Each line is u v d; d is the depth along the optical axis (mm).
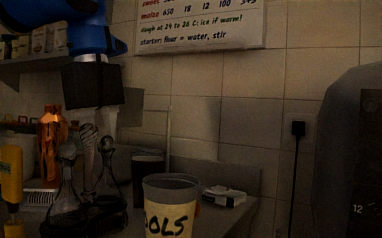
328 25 681
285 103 742
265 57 768
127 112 760
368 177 195
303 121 693
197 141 881
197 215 562
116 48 546
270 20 758
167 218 409
